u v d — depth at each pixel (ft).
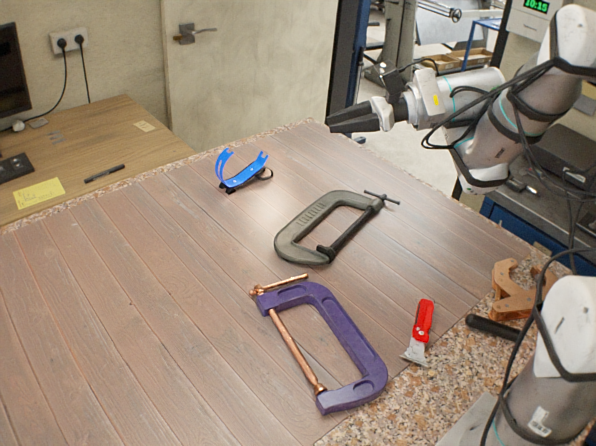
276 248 3.620
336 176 4.629
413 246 3.861
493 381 2.845
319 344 3.004
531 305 3.247
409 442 2.492
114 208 3.968
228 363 2.833
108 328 2.951
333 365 2.881
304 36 7.372
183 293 3.262
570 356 1.519
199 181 4.388
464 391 2.780
